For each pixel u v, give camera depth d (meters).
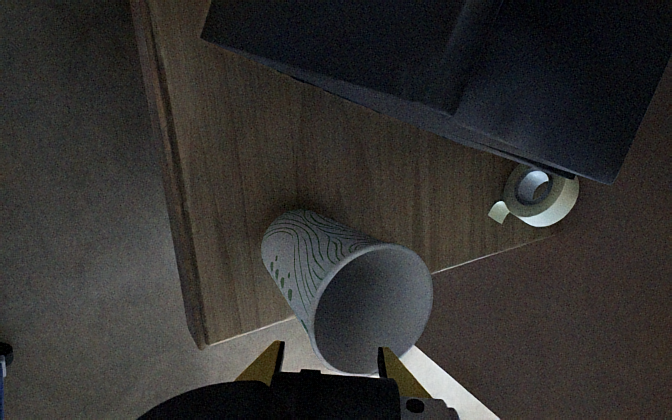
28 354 1.256
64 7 1.111
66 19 1.118
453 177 0.476
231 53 0.367
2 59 1.088
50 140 1.162
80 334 1.296
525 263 0.616
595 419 0.575
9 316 1.218
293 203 0.416
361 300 0.394
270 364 0.255
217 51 0.363
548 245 0.581
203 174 0.380
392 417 0.174
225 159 0.384
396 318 0.369
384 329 0.370
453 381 1.883
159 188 1.285
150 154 1.256
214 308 0.410
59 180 1.190
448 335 0.777
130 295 1.322
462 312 0.736
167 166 0.370
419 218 0.471
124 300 1.319
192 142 0.371
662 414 0.503
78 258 1.249
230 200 0.393
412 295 0.363
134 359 1.369
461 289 0.727
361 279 0.402
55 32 1.115
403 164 0.450
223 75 0.368
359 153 0.429
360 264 0.405
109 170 1.228
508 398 0.692
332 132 0.414
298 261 0.351
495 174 0.495
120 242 1.279
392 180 0.449
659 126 0.451
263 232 0.411
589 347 0.563
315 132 0.408
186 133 0.368
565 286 0.573
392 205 0.456
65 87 1.149
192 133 0.369
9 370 1.247
